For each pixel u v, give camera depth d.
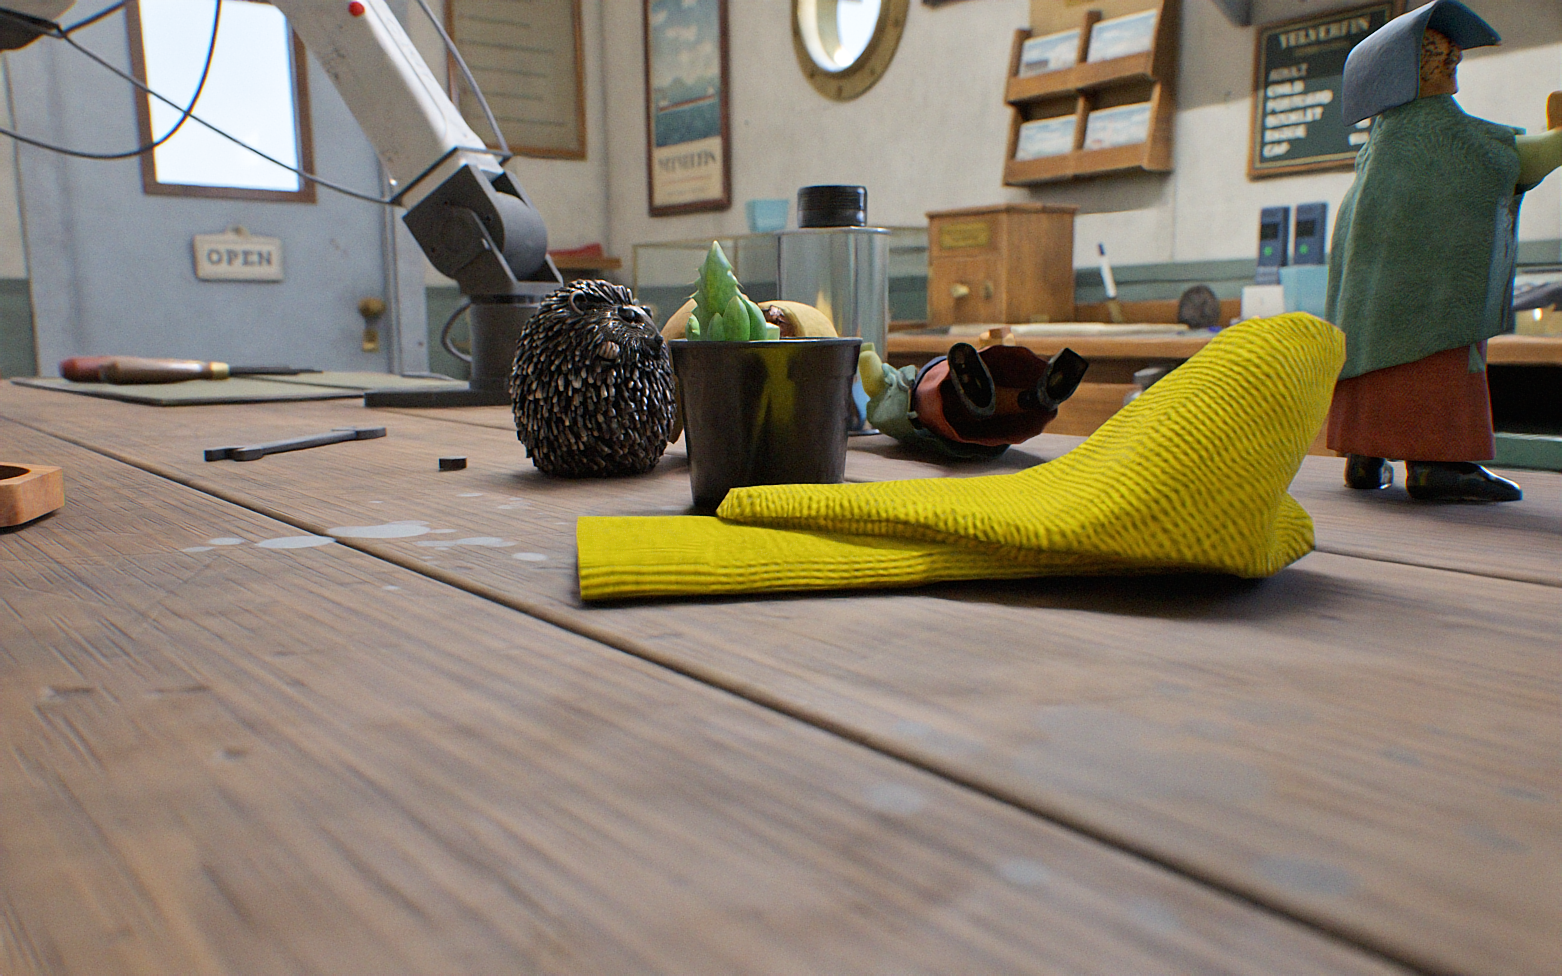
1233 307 2.389
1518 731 0.215
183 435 0.750
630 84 3.991
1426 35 0.454
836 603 0.306
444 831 0.173
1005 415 0.592
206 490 0.526
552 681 0.241
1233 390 0.316
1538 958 0.143
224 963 0.141
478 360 0.975
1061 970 0.136
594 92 4.104
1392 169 0.450
